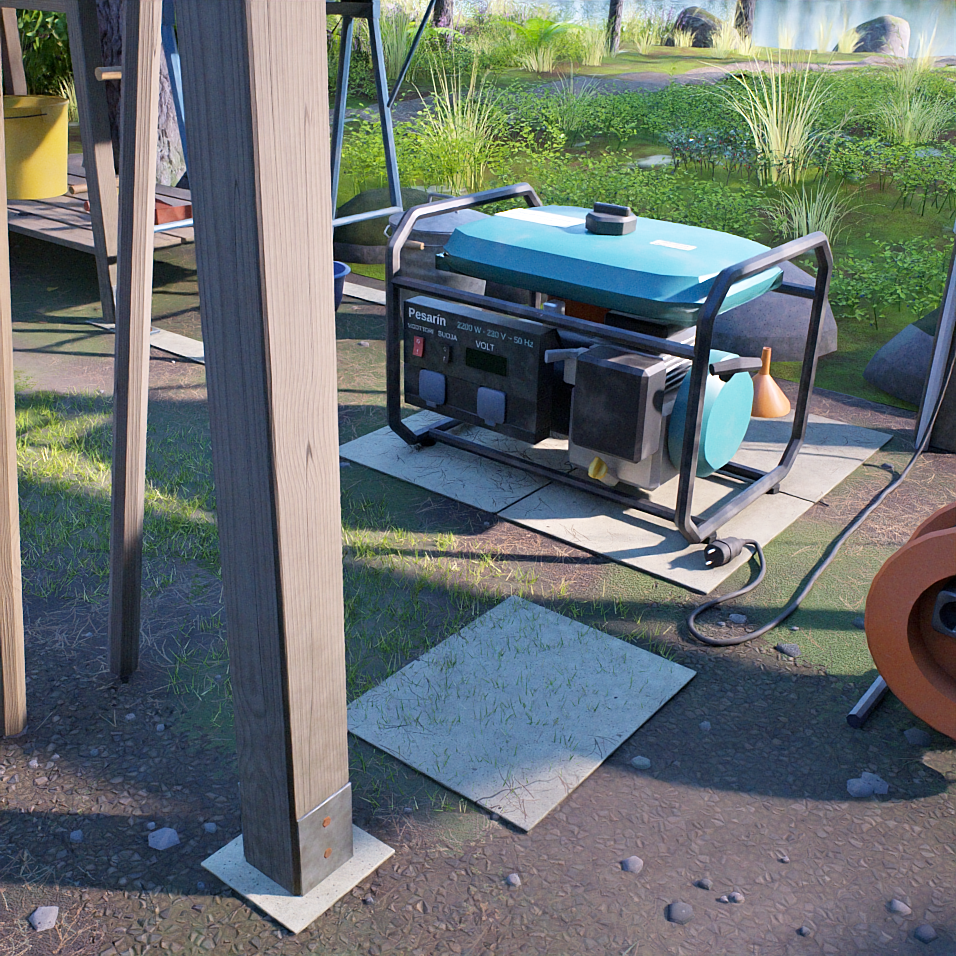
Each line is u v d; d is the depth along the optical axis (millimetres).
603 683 1421
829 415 2309
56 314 2811
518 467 1973
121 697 1379
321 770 1058
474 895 1103
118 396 1182
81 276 3142
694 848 1168
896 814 1225
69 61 6270
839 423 2254
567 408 1898
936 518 1340
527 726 1337
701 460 1782
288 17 774
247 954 1031
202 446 2084
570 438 1880
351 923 1067
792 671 1468
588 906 1094
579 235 1811
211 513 1838
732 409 1792
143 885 1104
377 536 1779
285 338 859
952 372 2093
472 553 1737
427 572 1680
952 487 1997
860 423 2273
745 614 1592
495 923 1072
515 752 1287
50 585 1616
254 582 956
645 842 1175
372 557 1717
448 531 1764
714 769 1286
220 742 1305
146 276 1114
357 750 1299
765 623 1572
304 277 857
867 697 1384
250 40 756
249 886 1098
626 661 1467
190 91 805
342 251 3348
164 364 2491
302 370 884
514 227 1853
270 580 940
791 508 1894
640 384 1666
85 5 2436
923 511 1912
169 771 1257
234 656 1015
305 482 924
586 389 1731
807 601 1629
